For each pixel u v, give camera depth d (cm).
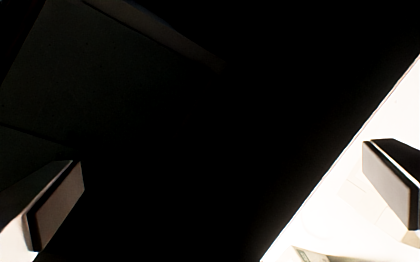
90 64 165.3
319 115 154.7
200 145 195.6
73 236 201.6
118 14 162.6
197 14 229.2
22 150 171.0
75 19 155.3
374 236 48.3
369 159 11.9
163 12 218.9
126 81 174.7
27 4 145.8
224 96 194.1
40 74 159.5
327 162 146.7
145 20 167.9
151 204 208.0
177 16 231.1
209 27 218.1
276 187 158.5
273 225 154.5
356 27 155.2
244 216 165.0
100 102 174.5
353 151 53.0
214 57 188.6
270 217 156.4
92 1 156.6
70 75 164.2
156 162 205.9
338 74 154.4
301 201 149.3
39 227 10.1
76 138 174.0
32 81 159.6
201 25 223.6
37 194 10.7
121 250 213.7
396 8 146.5
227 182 176.7
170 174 204.6
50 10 150.6
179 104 190.5
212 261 169.7
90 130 178.7
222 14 213.6
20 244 9.7
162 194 204.3
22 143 169.6
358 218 50.1
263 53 184.7
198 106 200.2
